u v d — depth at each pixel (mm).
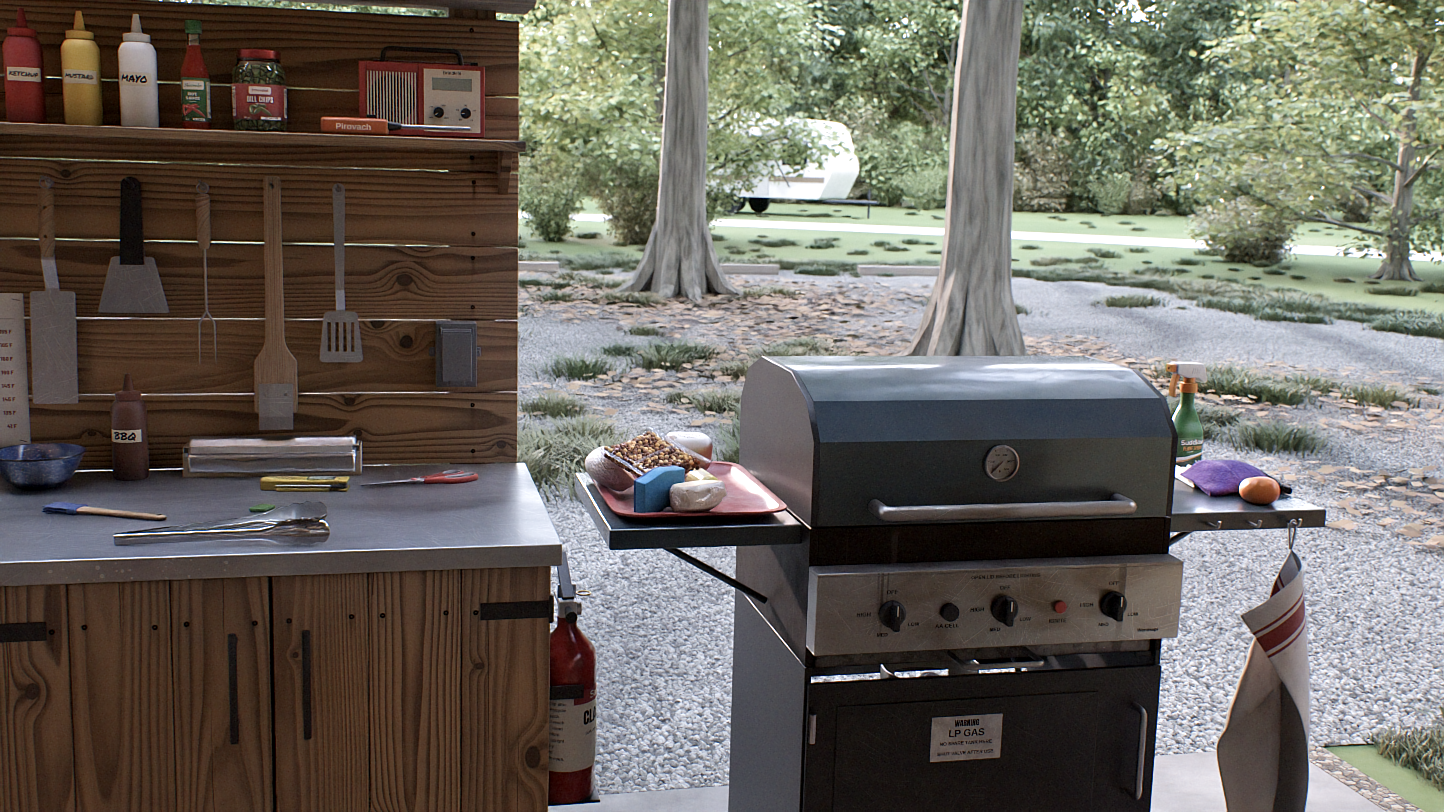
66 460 2481
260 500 2460
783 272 20662
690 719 3923
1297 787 2689
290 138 2499
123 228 2563
